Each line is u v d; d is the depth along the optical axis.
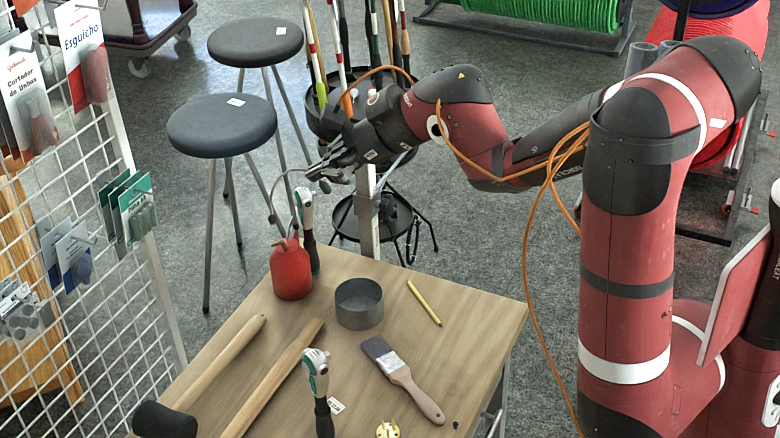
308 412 1.377
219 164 3.474
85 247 1.452
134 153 3.558
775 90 3.816
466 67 1.239
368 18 2.430
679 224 2.909
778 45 4.161
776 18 4.400
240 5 4.730
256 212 3.208
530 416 2.408
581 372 1.009
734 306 0.977
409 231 2.707
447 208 3.193
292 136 3.628
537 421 2.394
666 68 0.864
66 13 1.284
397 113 1.271
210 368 1.417
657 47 2.514
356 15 4.580
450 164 3.425
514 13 4.253
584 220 0.906
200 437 1.344
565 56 4.135
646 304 0.903
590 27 4.127
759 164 3.361
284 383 1.428
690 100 0.832
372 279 1.628
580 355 0.998
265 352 1.485
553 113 3.715
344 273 1.645
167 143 3.612
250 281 2.899
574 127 1.066
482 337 1.499
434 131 1.330
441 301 1.574
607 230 0.876
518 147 1.172
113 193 1.487
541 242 3.018
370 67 2.547
